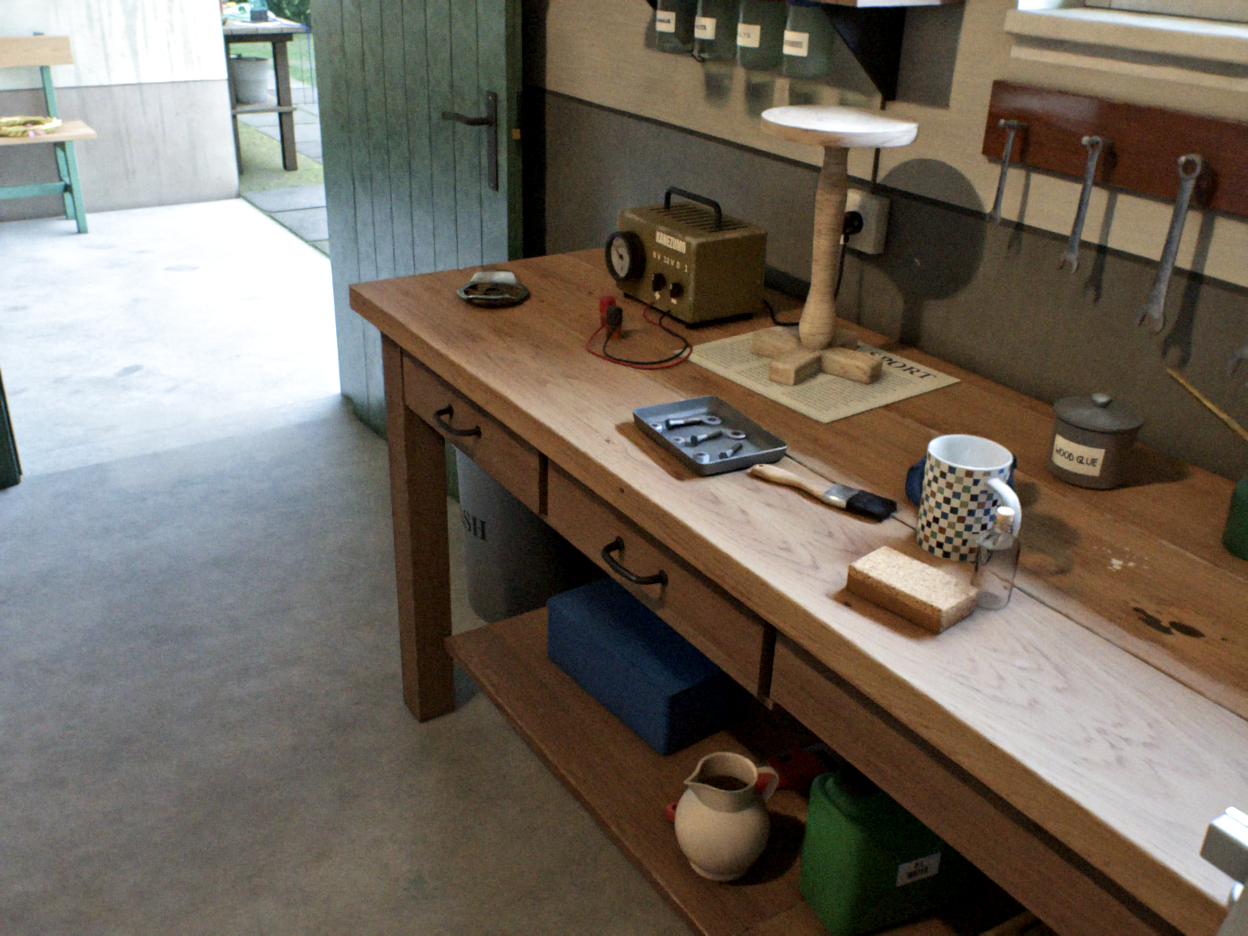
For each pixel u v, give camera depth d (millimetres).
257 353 4199
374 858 2031
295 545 2986
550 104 2609
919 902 1685
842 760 1979
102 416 3669
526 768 2251
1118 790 926
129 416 3674
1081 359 1590
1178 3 1508
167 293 4781
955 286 1747
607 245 1959
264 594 2776
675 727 1993
